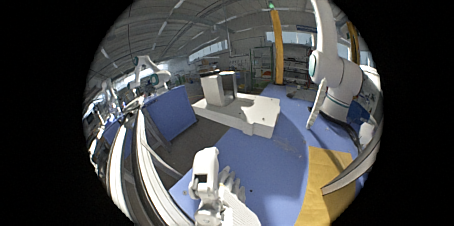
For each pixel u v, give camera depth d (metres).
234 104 0.459
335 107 0.242
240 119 0.305
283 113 0.397
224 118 0.354
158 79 0.891
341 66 0.130
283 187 0.127
